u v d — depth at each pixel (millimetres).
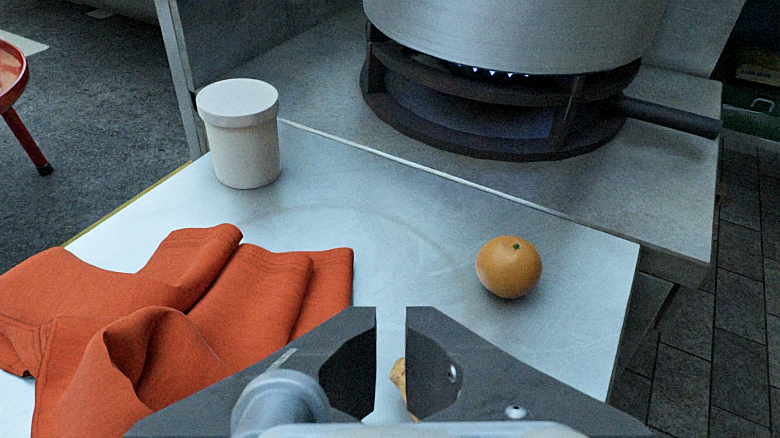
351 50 783
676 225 512
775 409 951
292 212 492
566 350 391
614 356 389
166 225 468
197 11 623
